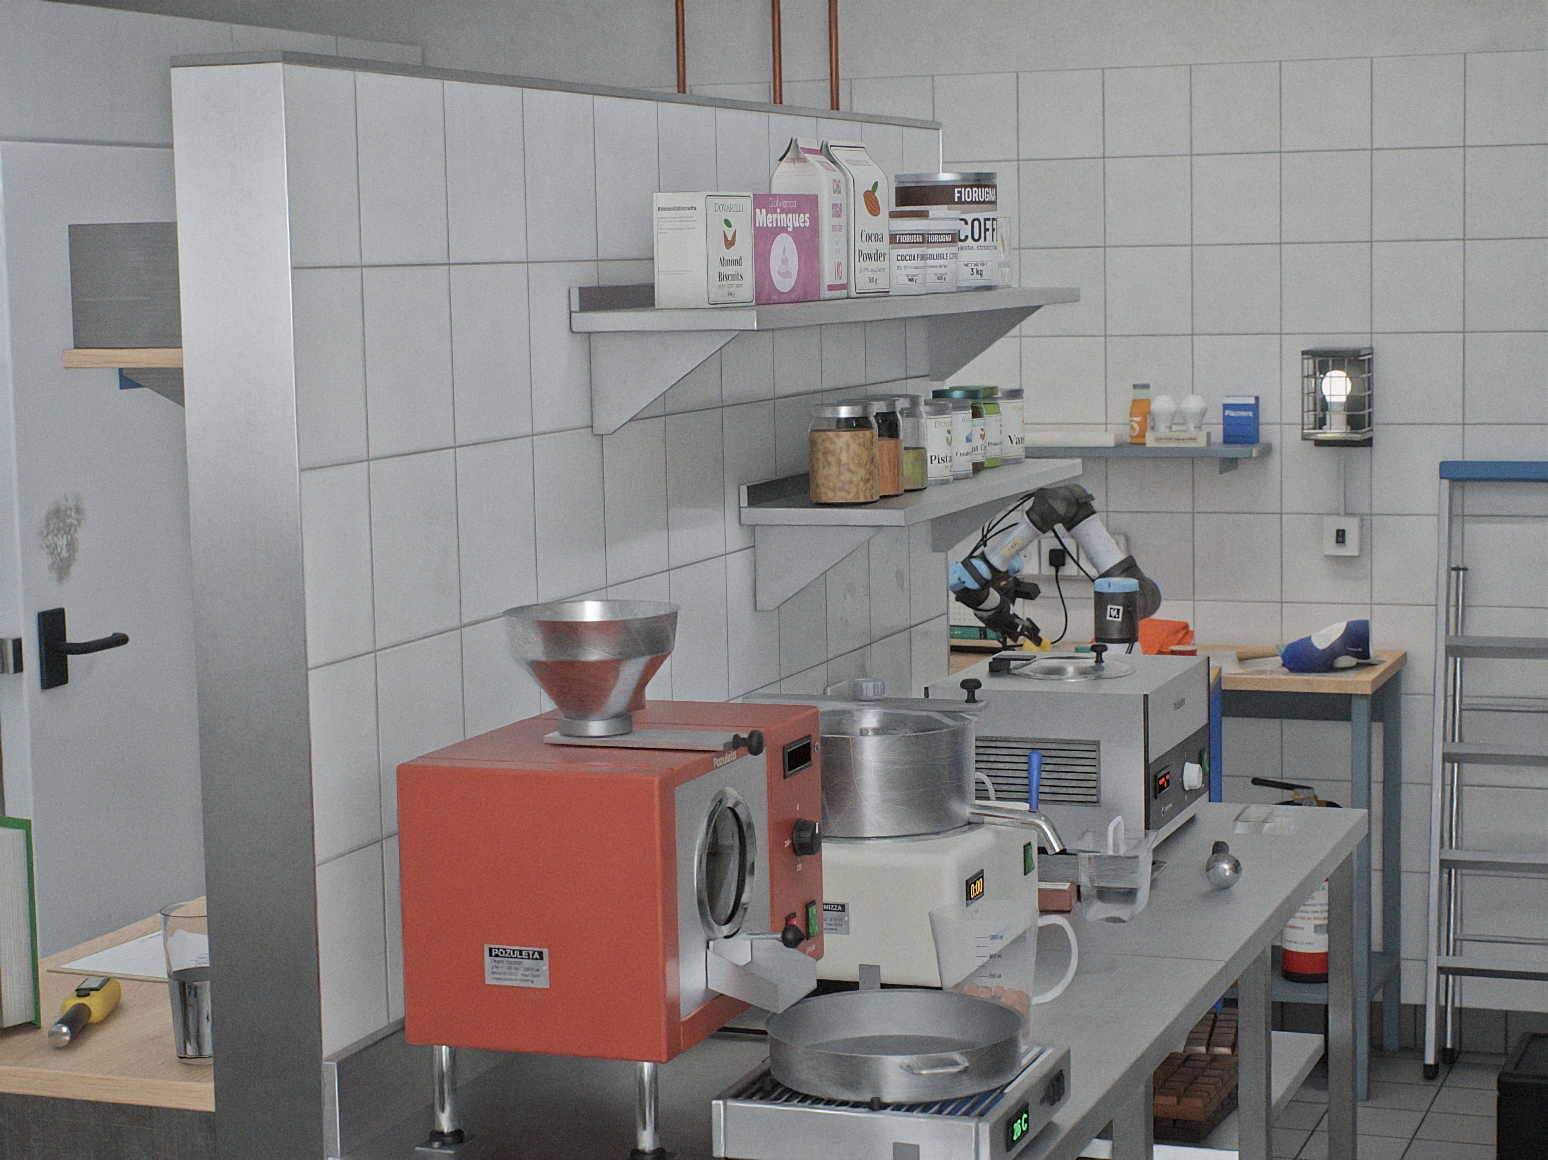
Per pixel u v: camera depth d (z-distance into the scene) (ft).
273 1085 10.080
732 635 13.483
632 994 9.771
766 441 13.839
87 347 10.353
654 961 9.730
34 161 18.675
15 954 11.092
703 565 13.141
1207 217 22.046
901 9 22.677
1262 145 21.848
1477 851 21.209
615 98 12.152
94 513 19.371
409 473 10.540
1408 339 21.639
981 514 16.094
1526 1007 21.878
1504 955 21.891
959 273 14.822
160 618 20.134
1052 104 22.355
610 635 10.029
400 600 10.495
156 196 19.989
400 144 10.430
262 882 10.007
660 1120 10.403
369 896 10.323
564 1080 10.933
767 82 23.112
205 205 9.797
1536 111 21.155
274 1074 10.073
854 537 13.535
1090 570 22.467
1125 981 12.226
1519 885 21.797
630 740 10.182
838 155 13.464
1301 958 21.205
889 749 12.111
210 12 24.721
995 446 15.534
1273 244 21.900
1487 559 21.618
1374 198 21.612
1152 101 22.092
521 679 11.428
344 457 10.098
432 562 10.718
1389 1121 20.343
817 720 11.056
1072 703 14.613
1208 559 22.327
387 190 10.347
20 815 18.817
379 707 10.365
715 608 13.283
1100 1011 11.756
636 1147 9.911
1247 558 22.225
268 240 9.731
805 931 10.978
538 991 9.889
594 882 9.773
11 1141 10.768
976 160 22.605
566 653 10.043
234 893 10.049
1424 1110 20.583
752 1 23.081
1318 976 21.194
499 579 11.232
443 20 24.001
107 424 19.493
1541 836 21.703
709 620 13.219
